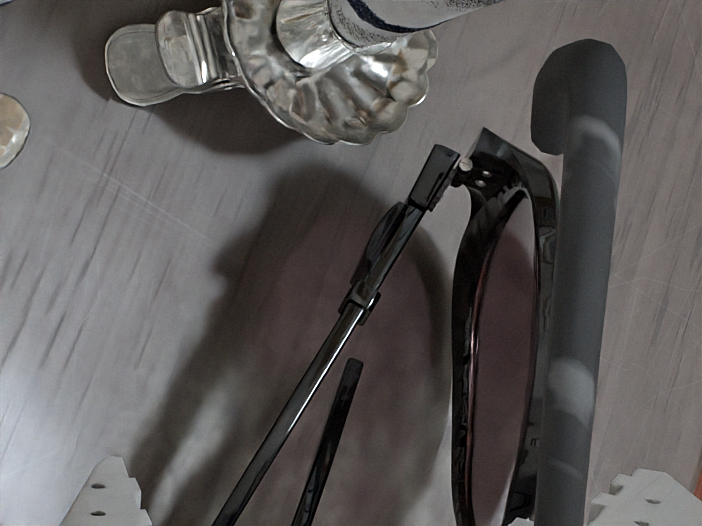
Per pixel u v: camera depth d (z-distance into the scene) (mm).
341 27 326
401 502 363
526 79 386
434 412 368
